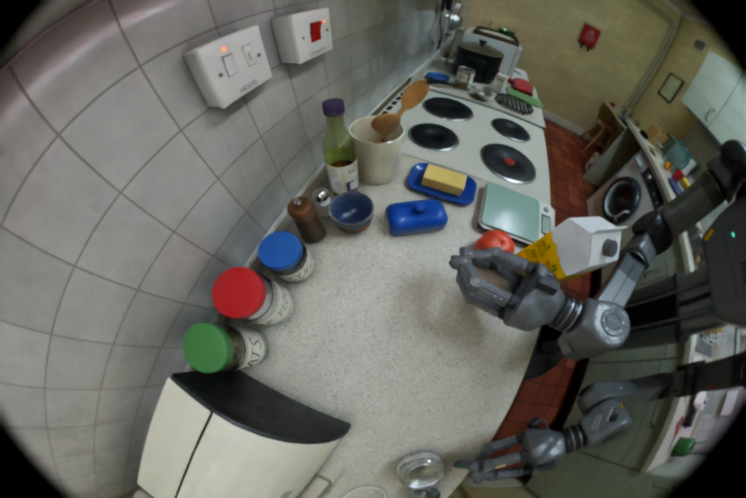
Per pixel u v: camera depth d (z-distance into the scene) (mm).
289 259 373
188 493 105
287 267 374
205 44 139
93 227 135
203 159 246
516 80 938
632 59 821
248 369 379
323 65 349
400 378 376
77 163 97
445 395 355
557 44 1319
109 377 155
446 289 456
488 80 879
